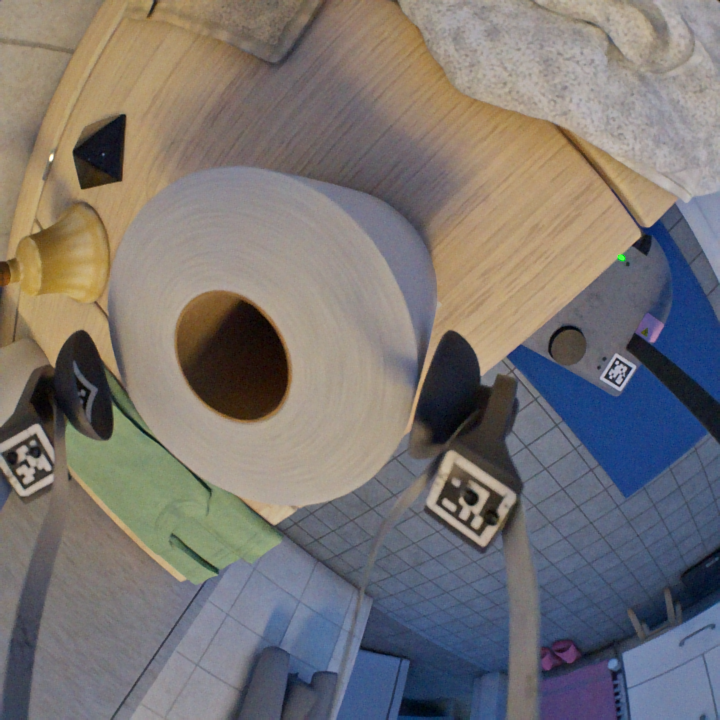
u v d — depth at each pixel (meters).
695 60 0.057
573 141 0.136
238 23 0.126
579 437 0.833
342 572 1.280
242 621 0.917
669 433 0.754
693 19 0.070
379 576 1.237
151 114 0.172
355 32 0.132
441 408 0.090
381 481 1.047
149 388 0.118
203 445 0.121
